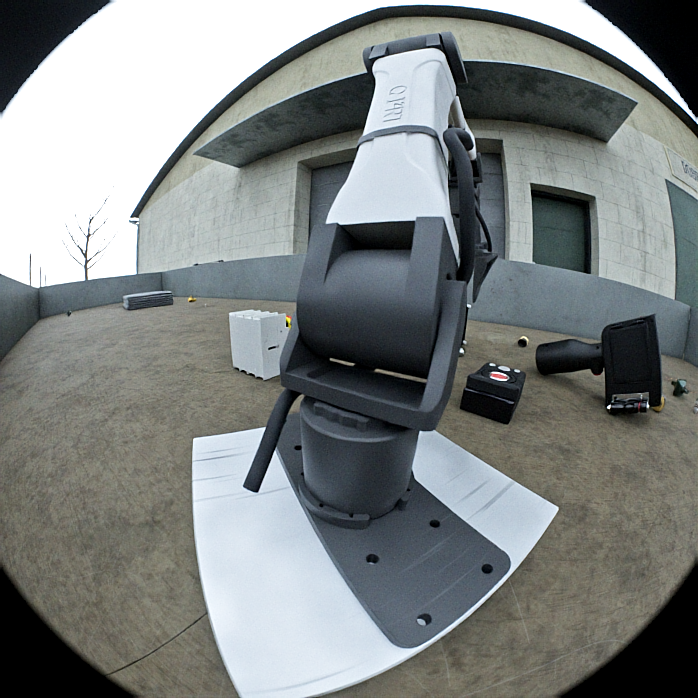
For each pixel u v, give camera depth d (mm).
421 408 89
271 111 2199
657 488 72
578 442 181
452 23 1404
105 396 236
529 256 2246
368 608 63
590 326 758
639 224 1336
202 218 4598
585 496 113
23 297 522
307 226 3865
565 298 800
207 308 1157
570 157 1618
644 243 1359
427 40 97
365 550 93
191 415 237
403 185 101
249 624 53
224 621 51
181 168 4813
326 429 102
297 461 158
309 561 93
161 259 5858
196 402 266
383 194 106
